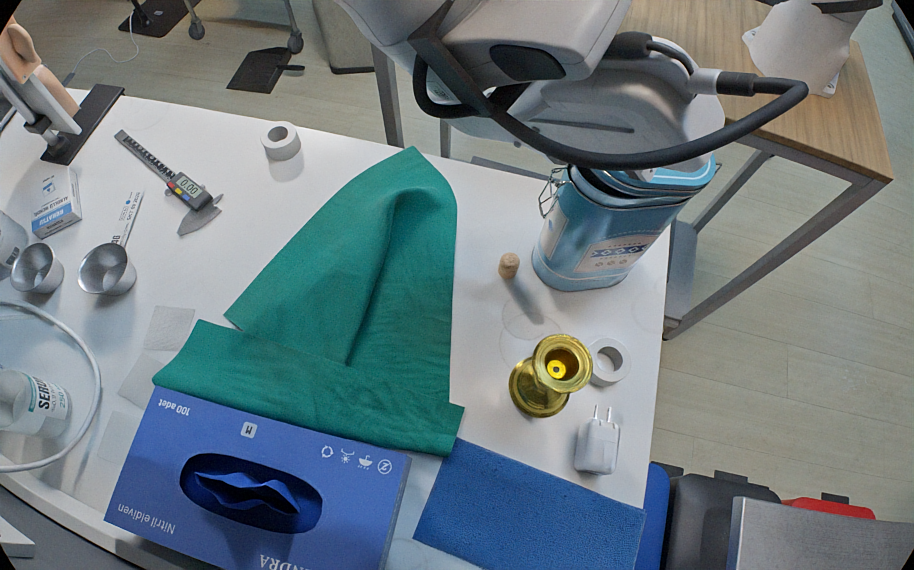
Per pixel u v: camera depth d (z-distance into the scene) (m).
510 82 0.201
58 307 0.477
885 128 1.879
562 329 0.482
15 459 0.405
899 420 1.322
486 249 0.519
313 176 0.555
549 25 0.164
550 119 0.267
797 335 1.441
